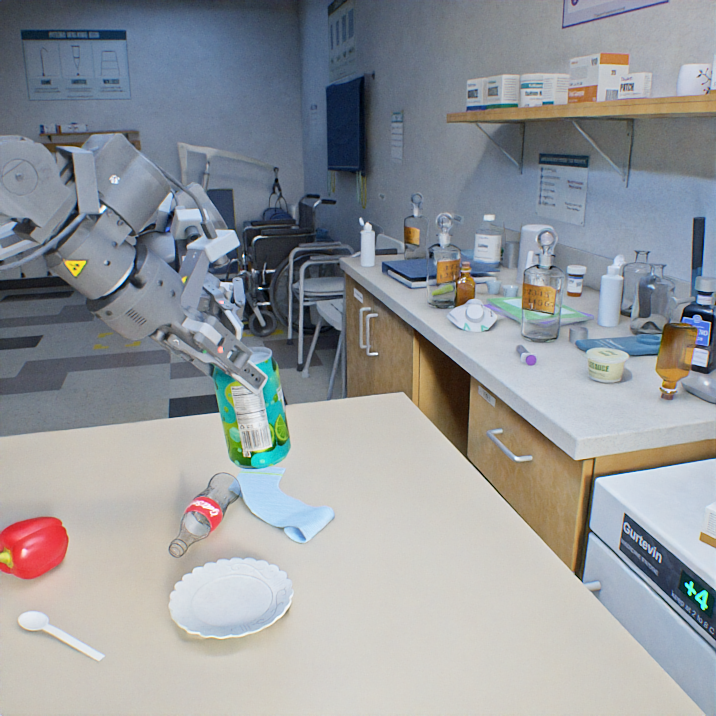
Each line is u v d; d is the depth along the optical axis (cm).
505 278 210.3
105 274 53.5
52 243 48.6
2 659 71.7
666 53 158.0
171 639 75.2
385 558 89.8
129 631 76.4
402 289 196.6
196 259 61.0
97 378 388.0
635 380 122.7
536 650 73.0
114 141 52.2
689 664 81.3
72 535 95.2
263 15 606.5
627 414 107.9
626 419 106.0
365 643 74.5
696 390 113.9
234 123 629.7
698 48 147.7
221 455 119.4
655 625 87.5
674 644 83.9
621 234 183.0
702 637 79.5
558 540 111.8
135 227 55.0
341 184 505.6
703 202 151.7
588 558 102.8
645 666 70.1
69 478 111.5
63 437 126.9
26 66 570.6
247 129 634.3
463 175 283.9
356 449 121.3
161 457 118.8
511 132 238.8
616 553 96.6
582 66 164.4
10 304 567.1
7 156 45.9
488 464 137.6
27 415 336.4
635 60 169.4
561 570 86.6
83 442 124.8
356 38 427.7
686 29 150.6
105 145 51.8
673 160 159.9
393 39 356.3
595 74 159.0
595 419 106.2
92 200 51.3
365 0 400.2
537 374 126.4
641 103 135.0
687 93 128.7
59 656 72.4
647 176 169.9
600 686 67.7
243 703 66.4
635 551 90.6
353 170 434.7
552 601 80.8
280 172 654.5
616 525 94.8
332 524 97.9
